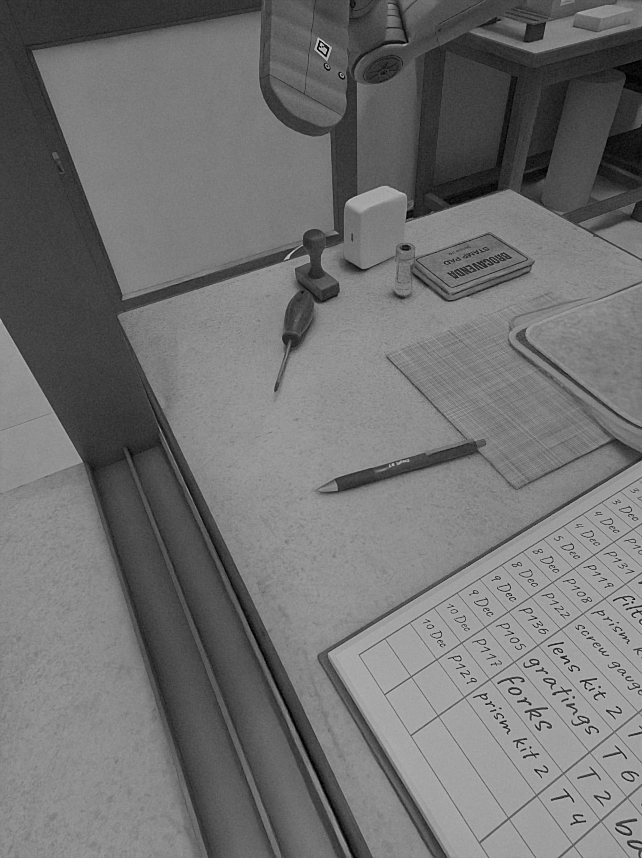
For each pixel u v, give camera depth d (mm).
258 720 314
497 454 445
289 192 2062
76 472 459
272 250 2178
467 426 467
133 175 1778
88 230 1805
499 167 2538
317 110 574
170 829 293
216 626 352
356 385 512
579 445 447
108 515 414
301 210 2132
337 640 354
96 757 317
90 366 383
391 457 452
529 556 372
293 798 288
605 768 289
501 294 595
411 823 289
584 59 1761
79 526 423
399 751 299
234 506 428
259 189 2001
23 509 436
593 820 275
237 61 1711
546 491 422
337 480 427
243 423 487
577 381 488
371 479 431
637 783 285
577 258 633
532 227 684
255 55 1724
